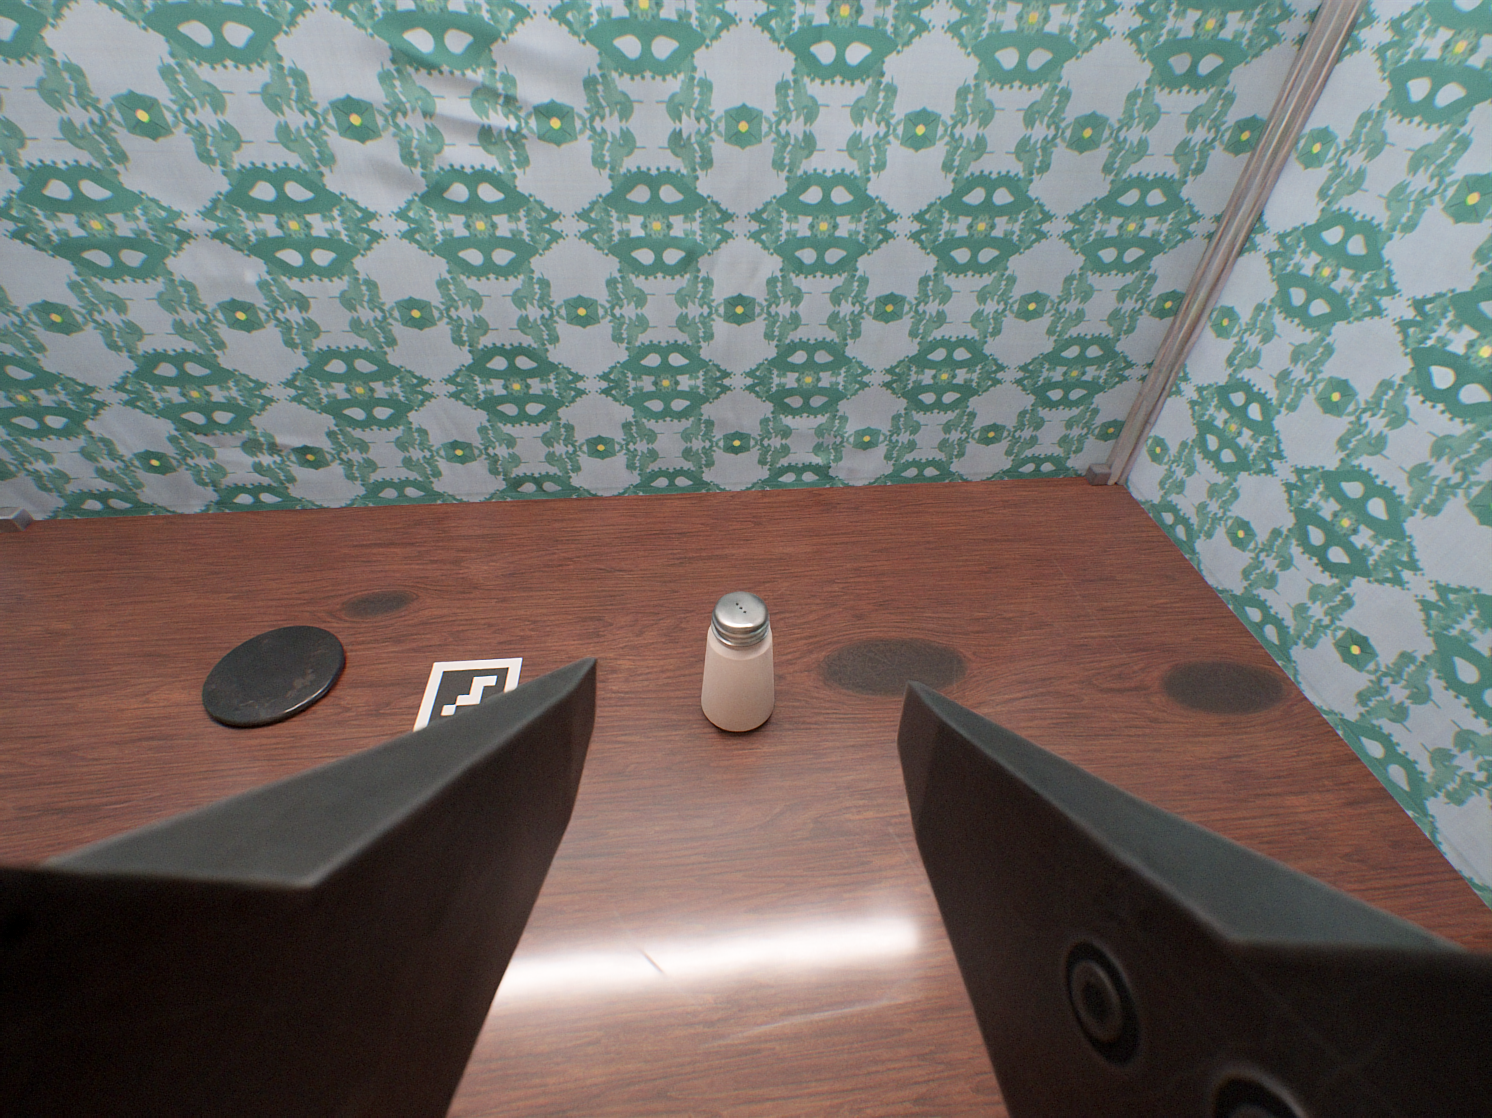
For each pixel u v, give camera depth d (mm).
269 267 531
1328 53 502
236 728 498
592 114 487
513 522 681
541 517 689
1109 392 703
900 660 568
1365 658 506
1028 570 657
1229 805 482
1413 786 477
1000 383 680
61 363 561
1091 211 575
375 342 580
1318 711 545
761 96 492
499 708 72
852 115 506
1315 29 498
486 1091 349
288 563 627
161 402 594
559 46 459
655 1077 355
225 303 545
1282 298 558
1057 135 532
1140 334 661
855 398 672
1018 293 617
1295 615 562
